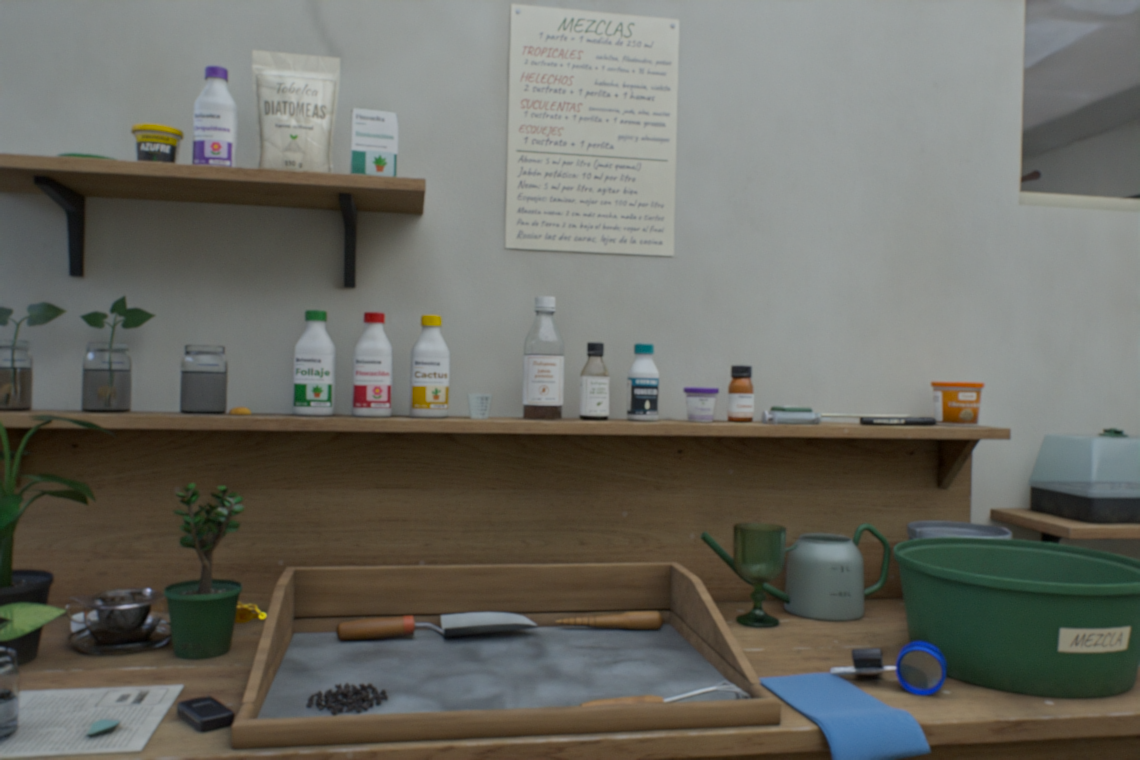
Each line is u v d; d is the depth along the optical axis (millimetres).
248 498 1506
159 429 1482
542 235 1621
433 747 988
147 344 1510
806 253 1710
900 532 1710
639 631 1430
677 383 1669
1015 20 1782
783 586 1670
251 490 1507
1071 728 1123
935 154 1754
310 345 1458
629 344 1652
